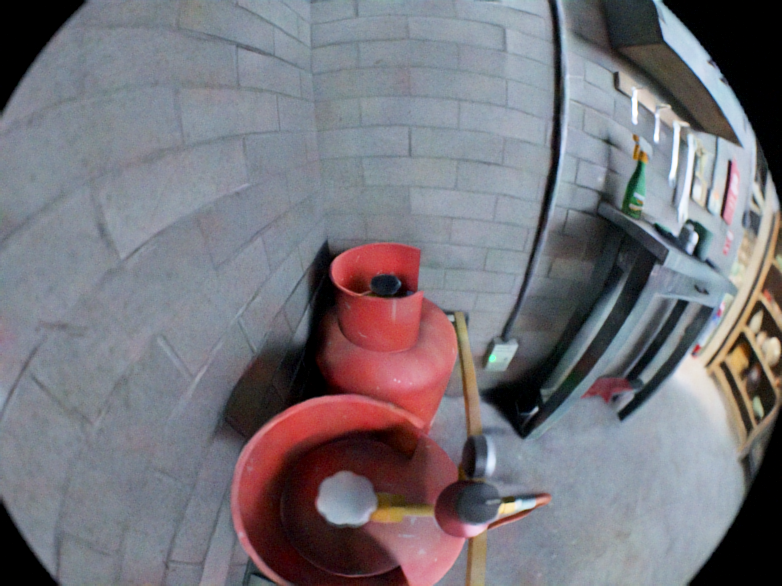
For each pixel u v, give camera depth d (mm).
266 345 383
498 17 219
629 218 340
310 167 488
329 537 189
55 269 61
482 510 144
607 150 350
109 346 115
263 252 356
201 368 232
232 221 271
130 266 135
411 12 258
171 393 182
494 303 725
